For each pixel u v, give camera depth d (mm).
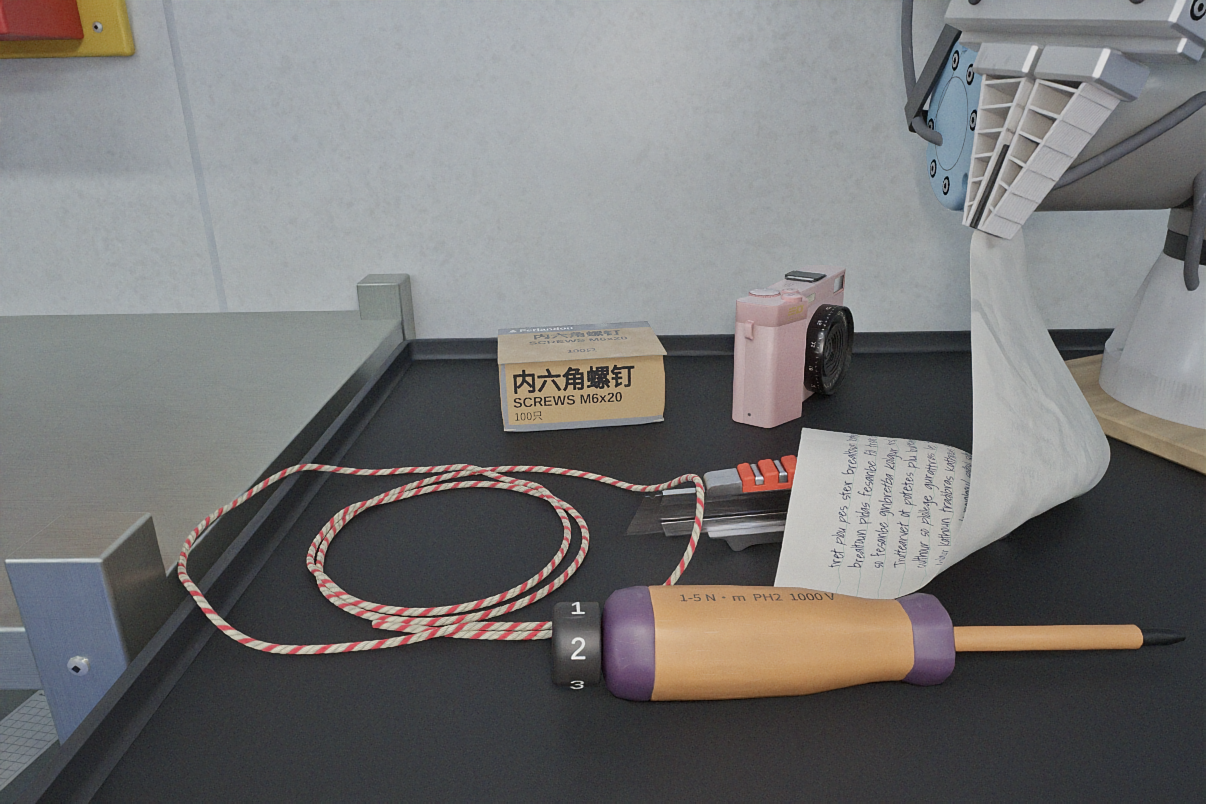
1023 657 300
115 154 685
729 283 714
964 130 429
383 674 299
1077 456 337
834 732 268
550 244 705
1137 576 346
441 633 313
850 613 278
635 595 278
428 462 462
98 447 461
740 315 482
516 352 493
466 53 655
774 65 654
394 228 703
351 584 352
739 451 467
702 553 369
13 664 315
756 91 661
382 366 575
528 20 646
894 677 283
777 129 670
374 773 256
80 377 572
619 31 647
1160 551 363
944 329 725
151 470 433
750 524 371
